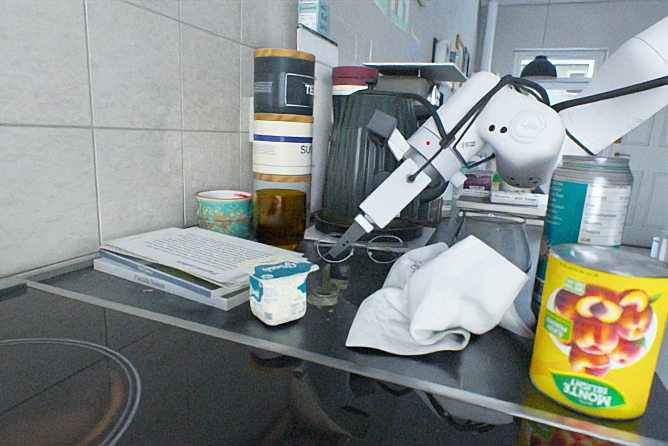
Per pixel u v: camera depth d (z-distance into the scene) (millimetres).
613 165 370
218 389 271
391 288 441
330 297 452
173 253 499
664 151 4566
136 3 550
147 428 233
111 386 268
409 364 341
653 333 275
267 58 687
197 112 683
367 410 258
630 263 291
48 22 451
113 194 555
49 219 480
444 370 335
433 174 539
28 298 388
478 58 4993
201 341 329
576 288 284
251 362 304
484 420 255
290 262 413
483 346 378
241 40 767
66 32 470
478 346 377
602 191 370
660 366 1702
